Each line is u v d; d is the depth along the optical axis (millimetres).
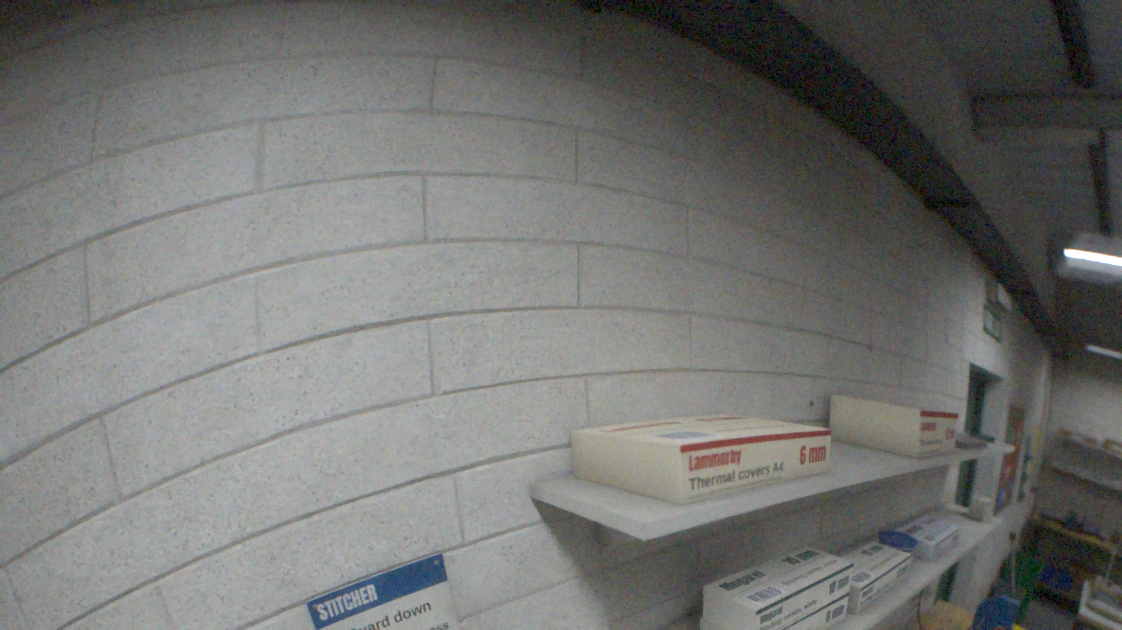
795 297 842
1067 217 1846
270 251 287
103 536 271
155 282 204
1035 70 594
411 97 268
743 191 640
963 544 1413
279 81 151
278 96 165
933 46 657
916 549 1285
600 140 451
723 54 436
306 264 327
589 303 595
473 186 398
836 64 409
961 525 1600
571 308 584
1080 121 644
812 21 444
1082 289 2667
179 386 287
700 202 607
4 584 167
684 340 728
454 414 551
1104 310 2593
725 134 550
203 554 384
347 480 490
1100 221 1625
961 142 1006
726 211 645
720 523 968
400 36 194
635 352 682
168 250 195
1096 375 3011
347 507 505
